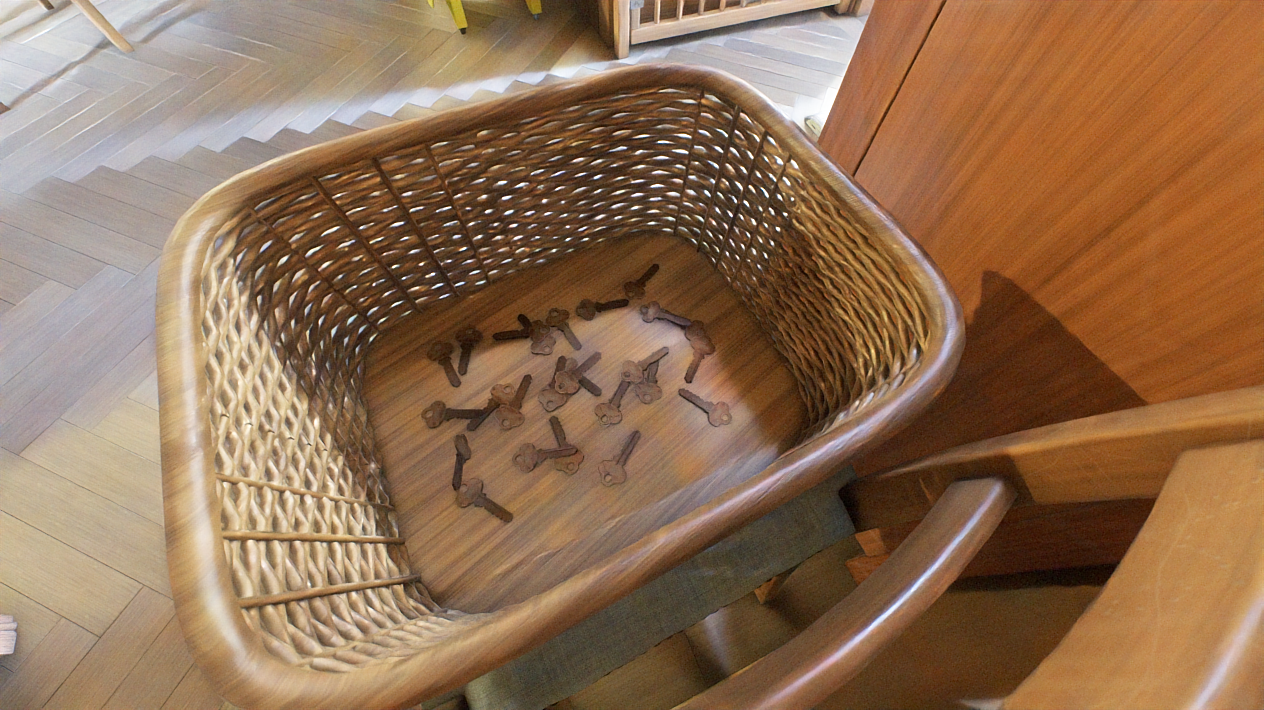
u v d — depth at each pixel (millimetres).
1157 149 270
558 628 187
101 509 798
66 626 714
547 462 383
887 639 205
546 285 470
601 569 197
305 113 1332
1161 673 111
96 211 1123
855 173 485
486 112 343
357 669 193
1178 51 250
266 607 208
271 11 1588
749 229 420
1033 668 320
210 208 285
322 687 173
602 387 418
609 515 365
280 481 260
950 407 474
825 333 381
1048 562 428
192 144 1251
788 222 378
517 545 352
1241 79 234
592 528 360
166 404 222
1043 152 323
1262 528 128
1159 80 260
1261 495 137
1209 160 253
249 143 1261
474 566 343
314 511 274
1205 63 243
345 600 258
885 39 401
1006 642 377
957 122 370
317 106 1349
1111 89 280
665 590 356
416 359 424
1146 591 134
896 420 234
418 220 383
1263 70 227
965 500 252
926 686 370
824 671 197
